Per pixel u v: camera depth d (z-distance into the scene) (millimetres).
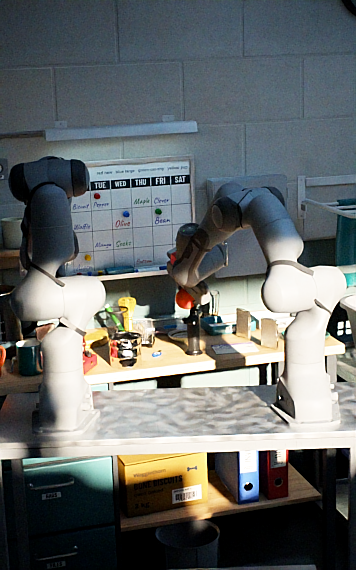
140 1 3375
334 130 3669
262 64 3540
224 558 3703
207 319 3539
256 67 3536
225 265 3554
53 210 2610
